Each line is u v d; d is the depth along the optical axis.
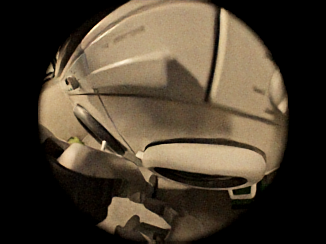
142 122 0.149
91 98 0.172
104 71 0.063
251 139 0.081
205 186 0.289
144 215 0.334
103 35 0.053
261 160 0.072
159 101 0.103
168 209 0.076
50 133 0.052
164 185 0.525
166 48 0.055
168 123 0.125
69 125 0.649
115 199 0.403
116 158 0.110
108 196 0.063
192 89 0.073
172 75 0.071
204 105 0.085
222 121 0.086
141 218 0.313
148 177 0.579
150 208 0.084
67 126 0.621
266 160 0.089
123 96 0.121
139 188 0.190
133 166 0.166
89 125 0.246
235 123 0.080
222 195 0.384
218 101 0.070
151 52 0.061
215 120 0.090
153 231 0.054
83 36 0.070
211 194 0.416
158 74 0.051
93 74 0.070
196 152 0.111
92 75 0.072
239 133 0.085
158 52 0.060
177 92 0.082
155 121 0.133
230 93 0.059
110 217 0.273
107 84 0.074
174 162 0.125
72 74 0.129
